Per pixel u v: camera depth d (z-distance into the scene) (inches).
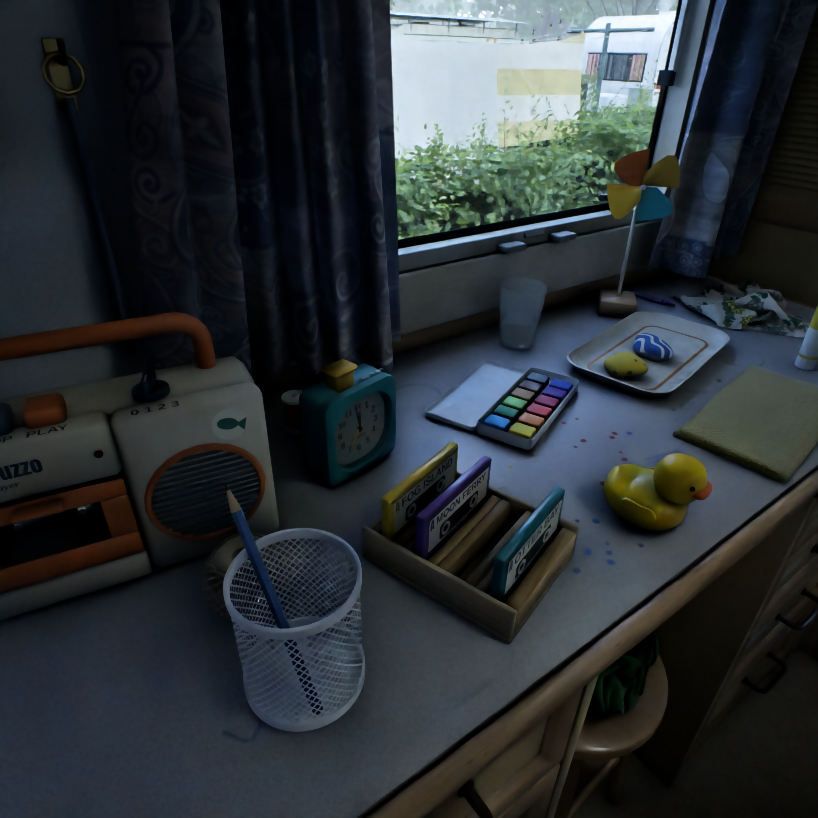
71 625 16.90
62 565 16.75
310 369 26.71
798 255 41.45
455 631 17.01
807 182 39.76
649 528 20.10
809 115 38.49
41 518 16.69
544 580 17.46
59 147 19.92
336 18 20.49
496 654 16.37
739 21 33.61
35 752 13.80
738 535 20.62
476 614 16.96
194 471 17.28
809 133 38.73
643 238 40.89
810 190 39.76
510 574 16.45
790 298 42.73
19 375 22.27
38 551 17.13
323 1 19.36
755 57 33.42
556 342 34.34
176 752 13.89
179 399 16.49
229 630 16.88
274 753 13.93
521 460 24.27
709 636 35.61
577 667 16.04
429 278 30.86
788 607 40.64
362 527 18.76
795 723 47.04
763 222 42.68
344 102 21.98
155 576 18.56
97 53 19.40
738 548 20.28
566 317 37.67
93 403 16.22
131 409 15.99
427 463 19.39
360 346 27.37
